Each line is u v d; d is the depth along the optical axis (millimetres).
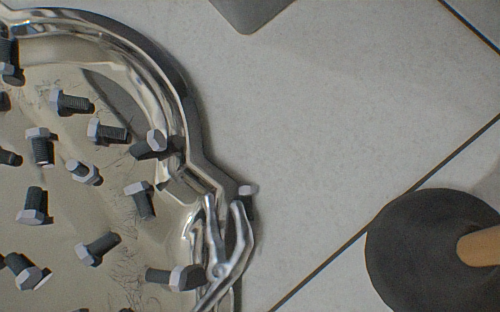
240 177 462
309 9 506
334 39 496
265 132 473
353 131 470
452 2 501
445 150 461
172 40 503
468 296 373
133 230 451
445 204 398
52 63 499
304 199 454
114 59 489
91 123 457
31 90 492
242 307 431
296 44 496
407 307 393
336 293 431
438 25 495
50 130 480
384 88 480
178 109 457
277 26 502
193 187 449
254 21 478
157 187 461
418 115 471
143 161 468
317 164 462
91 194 462
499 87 475
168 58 468
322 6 506
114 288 438
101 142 475
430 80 480
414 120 470
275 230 447
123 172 466
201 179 440
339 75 485
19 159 474
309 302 430
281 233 446
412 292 386
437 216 388
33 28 489
